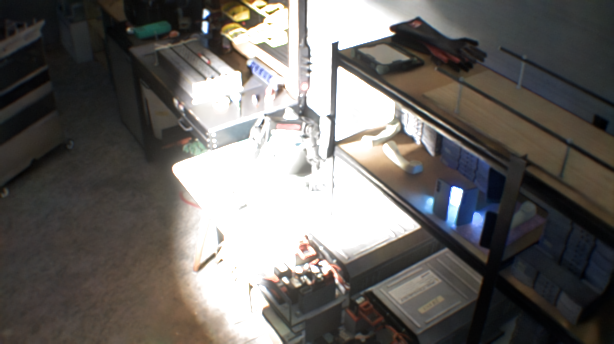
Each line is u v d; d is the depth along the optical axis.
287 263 2.537
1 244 3.856
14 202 4.208
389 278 2.408
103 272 3.685
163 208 4.188
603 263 1.799
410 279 2.360
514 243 2.106
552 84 2.143
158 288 3.592
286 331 2.391
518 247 2.089
